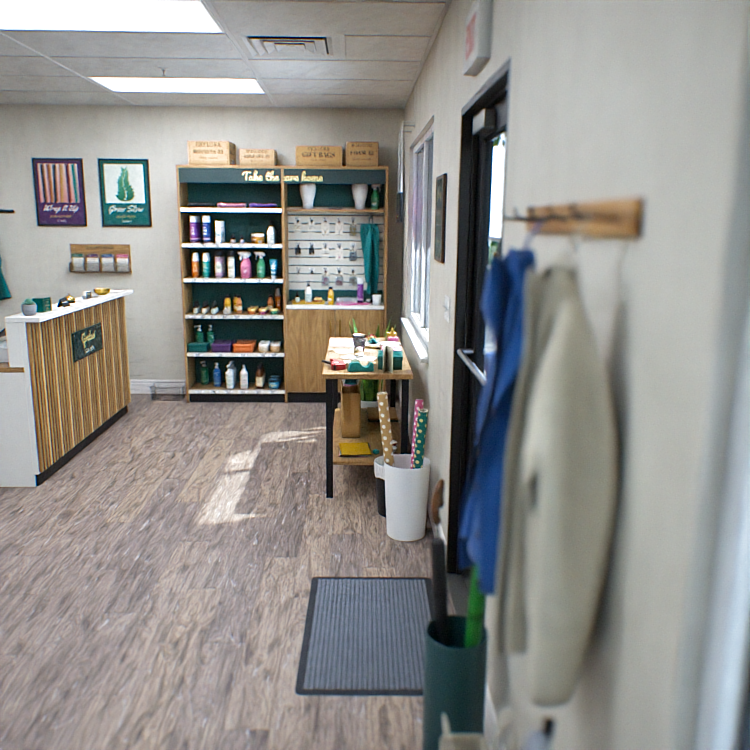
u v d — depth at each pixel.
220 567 3.397
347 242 6.504
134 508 4.085
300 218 6.450
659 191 1.028
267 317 6.317
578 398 1.158
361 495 4.307
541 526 1.154
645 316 1.075
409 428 5.422
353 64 4.550
